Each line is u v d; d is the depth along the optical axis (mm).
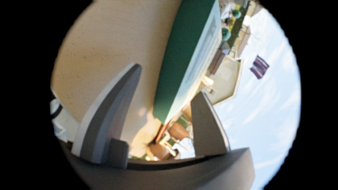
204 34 74
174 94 130
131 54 68
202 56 119
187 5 57
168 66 114
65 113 133
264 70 734
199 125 62
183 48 89
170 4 53
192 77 145
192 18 64
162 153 410
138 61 82
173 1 51
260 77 834
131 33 52
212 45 132
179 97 151
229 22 231
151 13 50
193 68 117
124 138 146
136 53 73
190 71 114
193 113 74
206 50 118
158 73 129
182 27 76
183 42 86
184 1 55
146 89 128
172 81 121
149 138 342
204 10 52
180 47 91
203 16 57
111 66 57
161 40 88
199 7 52
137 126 172
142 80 107
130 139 176
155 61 106
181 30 79
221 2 78
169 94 136
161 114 177
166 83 130
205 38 83
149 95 146
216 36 118
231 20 216
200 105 69
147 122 212
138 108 138
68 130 92
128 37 53
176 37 87
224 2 74
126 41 54
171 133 561
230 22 227
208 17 55
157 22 64
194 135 62
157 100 164
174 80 118
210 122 52
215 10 52
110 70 58
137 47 69
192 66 108
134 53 71
